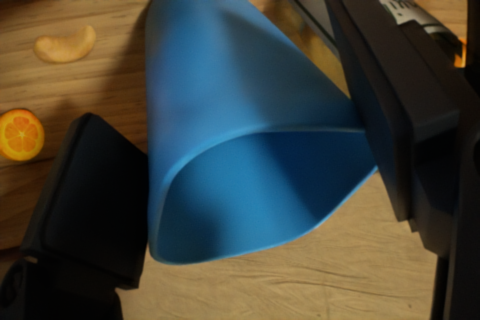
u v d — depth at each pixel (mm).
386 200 196
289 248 167
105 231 68
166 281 147
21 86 126
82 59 128
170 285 147
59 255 57
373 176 207
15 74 121
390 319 147
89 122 74
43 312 50
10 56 114
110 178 75
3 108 131
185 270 152
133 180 83
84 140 70
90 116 75
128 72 142
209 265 155
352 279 159
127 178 81
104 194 72
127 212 77
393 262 168
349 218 184
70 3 108
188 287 147
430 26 83
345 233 177
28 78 125
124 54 134
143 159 90
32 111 139
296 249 167
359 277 160
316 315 146
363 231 179
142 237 79
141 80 148
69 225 60
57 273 56
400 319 148
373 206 191
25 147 132
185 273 151
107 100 151
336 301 151
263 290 151
